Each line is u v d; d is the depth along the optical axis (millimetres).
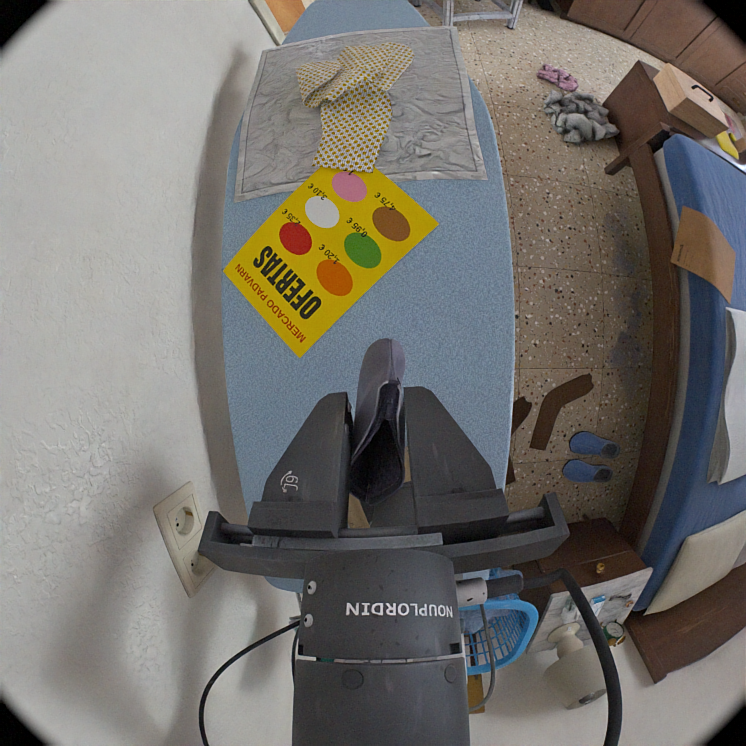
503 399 325
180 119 271
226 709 269
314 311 336
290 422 360
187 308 365
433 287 318
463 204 300
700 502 620
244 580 450
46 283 153
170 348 335
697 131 471
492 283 309
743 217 442
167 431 326
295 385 352
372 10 254
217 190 397
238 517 468
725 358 549
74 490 179
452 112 280
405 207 307
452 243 308
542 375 1149
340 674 58
